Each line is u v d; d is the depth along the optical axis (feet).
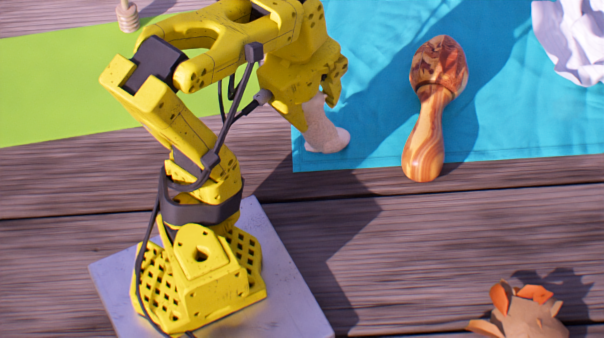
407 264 3.595
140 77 2.989
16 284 3.623
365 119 3.939
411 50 4.113
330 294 3.546
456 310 3.491
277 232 3.689
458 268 3.578
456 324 3.466
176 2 4.317
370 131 3.907
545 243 3.615
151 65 2.995
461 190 3.776
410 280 3.561
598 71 3.858
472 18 4.190
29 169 3.887
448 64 3.864
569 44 4.085
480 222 3.673
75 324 3.528
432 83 3.852
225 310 3.437
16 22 4.297
